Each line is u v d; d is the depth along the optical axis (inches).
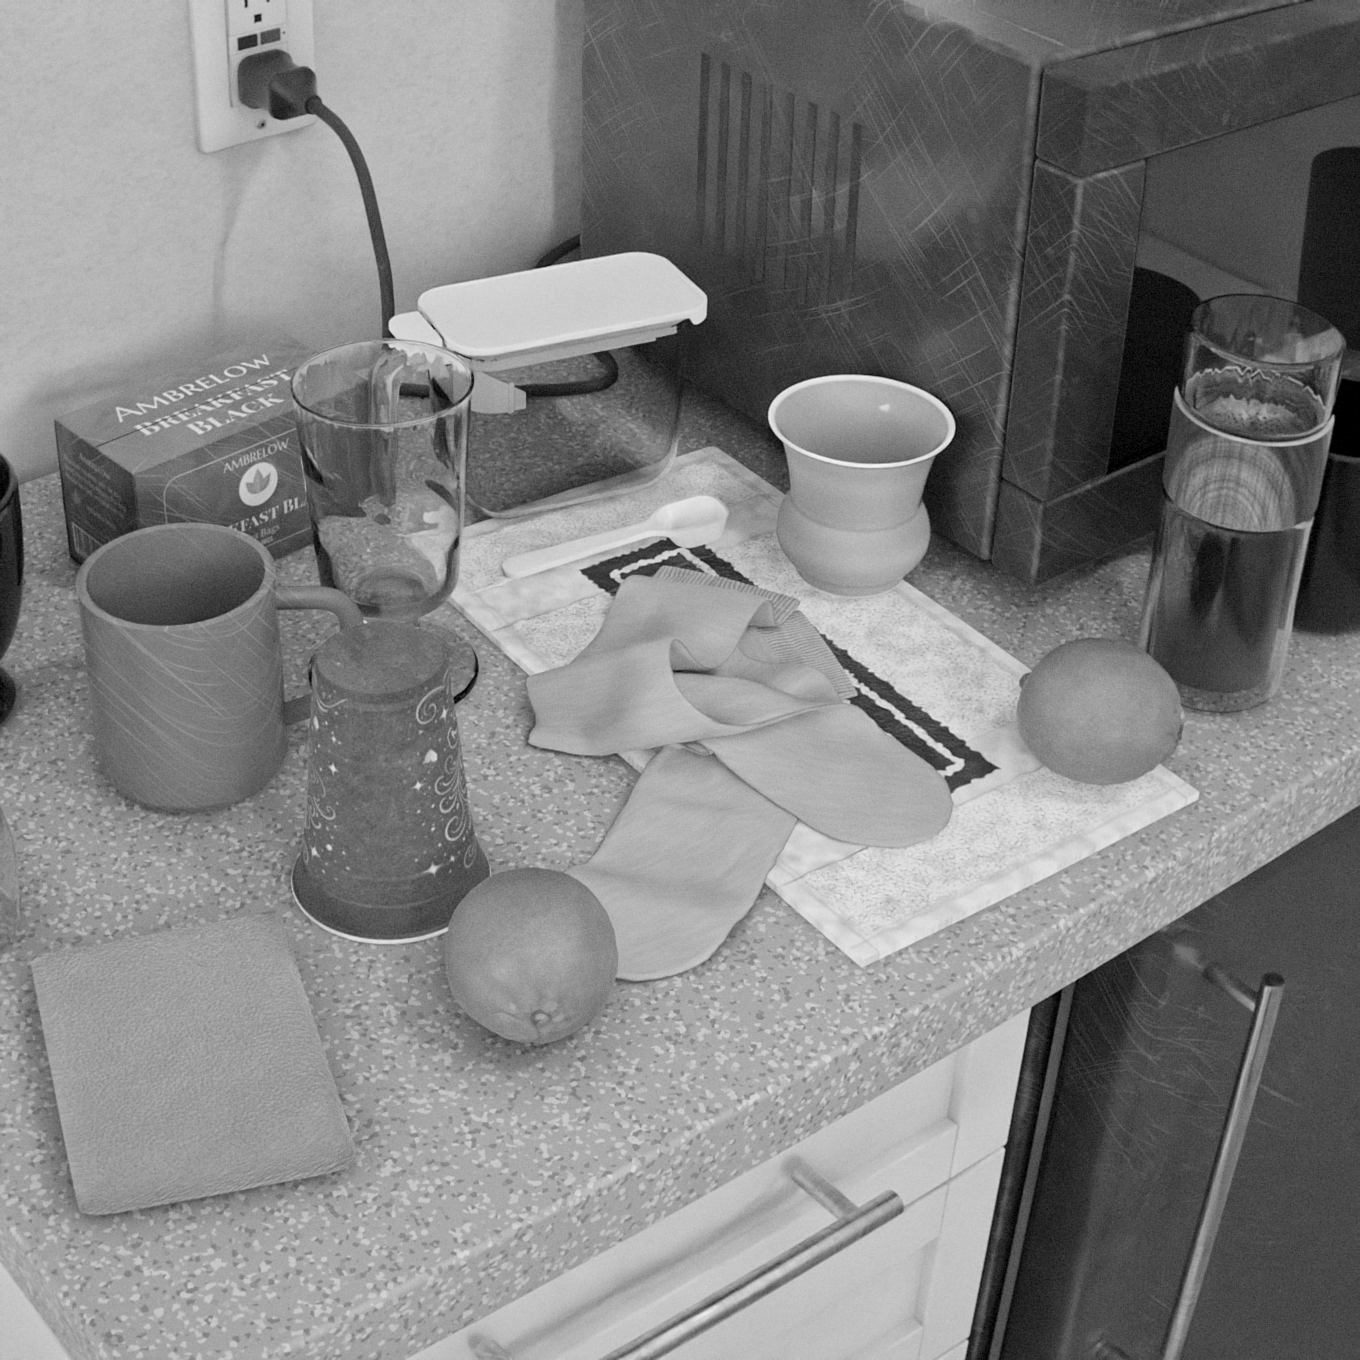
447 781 36.10
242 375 45.45
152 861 38.32
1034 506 43.26
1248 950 45.75
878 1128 40.55
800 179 45.42
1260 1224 53.58
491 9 50.33
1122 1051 45.18
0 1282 33.64
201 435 43.54
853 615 44.09
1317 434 38.96
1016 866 38.17
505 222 53.43
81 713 41.61
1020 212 40.93
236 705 38.43
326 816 36.19
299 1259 31.44
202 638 37.41
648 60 47.94
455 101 50.94
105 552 39.09
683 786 39.69
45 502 47.49
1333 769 40.79
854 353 45.95
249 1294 30.90
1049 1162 48.26
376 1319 31.01
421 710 35.15
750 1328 40.62
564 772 40.40
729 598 42.75
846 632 43.63
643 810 39.08
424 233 52.17
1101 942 38.30
